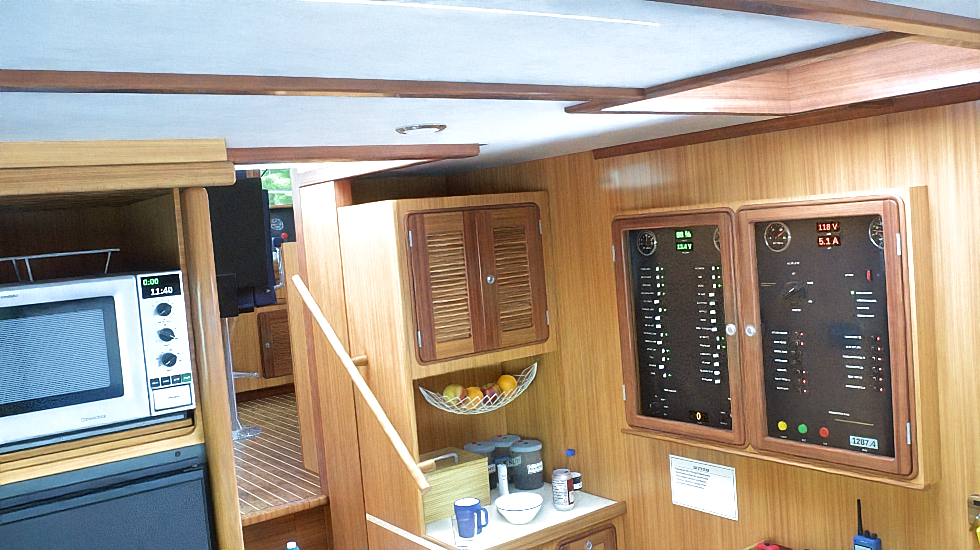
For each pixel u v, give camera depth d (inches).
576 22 36.06
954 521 75.75
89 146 59.85
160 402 67.47
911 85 68.42
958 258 73.35
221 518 70.43
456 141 83.11
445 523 107.97
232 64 39.06
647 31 39.52
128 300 66.04
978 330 72.57
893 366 75.23
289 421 177.15
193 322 70.03
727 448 91.31
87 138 58.79
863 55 71.41
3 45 31.86
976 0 38.09
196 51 35.83
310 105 53.07
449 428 121.76
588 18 35.64
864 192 76.29
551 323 116.04
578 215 111.39
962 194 72.54
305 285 122.29
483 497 113.19
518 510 103.88
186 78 40.15
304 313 123.51
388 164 100.13
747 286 86.93
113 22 30.18
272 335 205.38
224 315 156.06
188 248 69.39
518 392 124.44
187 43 34.29
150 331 67.02
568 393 116.45
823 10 34.76
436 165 112.28
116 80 38.34
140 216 84.06
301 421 139.21
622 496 109.94
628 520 109.48
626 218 99.86
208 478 70.78
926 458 74.61
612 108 64.69
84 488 64.79
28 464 63.76
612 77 52.06
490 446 119.66
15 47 32.33
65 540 63.26
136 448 67.63
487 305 109.38
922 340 74.21
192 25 31.60
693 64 49.68
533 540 100.49
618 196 105.30
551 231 115.97
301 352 136.46
